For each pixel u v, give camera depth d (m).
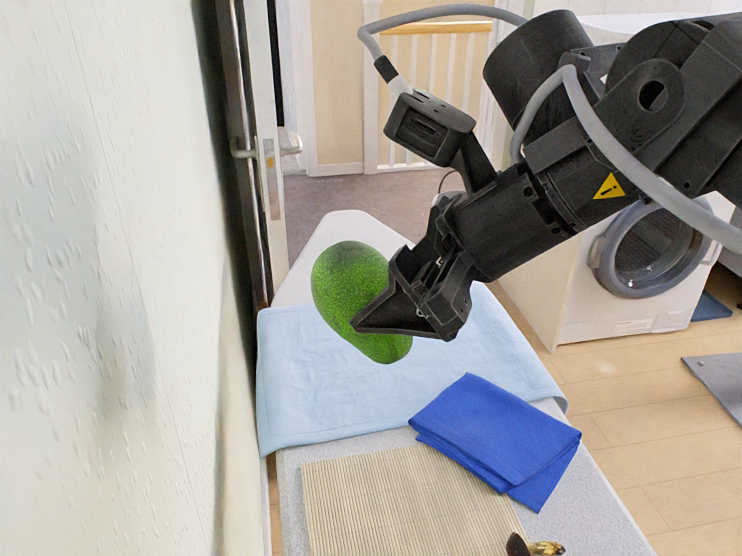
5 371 0.194
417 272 0.338
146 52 0.523
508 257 0.343
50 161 0.256
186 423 0.529
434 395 0.761
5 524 0.183
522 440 0.687
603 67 0.298
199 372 0.645
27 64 0.241
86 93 0.322
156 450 0.400
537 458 0.664
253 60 1.053
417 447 0.683
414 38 3.356
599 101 0.271
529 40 0.313
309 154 3.608
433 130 0.335
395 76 0.339
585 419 1.905
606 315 2.181
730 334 2.303
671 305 2.223
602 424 1.887
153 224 0.473
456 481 0.642
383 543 0.577
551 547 0.562
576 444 0.688
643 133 0.256
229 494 0.813
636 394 2.008
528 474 0.644
